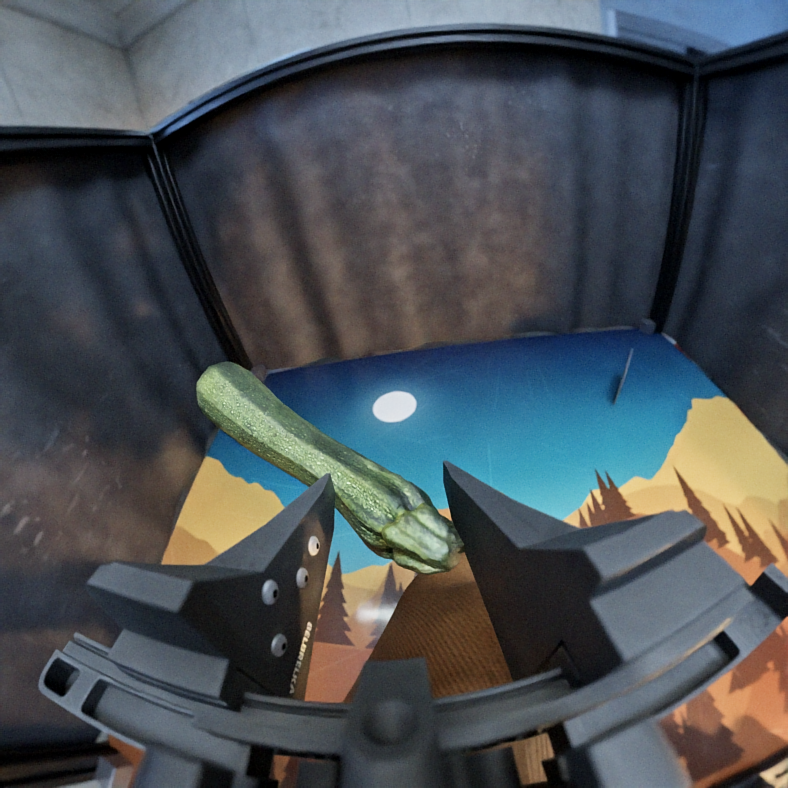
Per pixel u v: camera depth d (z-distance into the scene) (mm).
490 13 441
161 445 490
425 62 324
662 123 301
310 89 363
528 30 227
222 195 500
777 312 242
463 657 78
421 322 748
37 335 231
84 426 312
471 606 101
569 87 311
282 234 593
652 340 616
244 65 575
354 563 381
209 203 511
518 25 224
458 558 83
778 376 256
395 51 296
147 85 535
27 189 166
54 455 243
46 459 229
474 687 64
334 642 290
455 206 537
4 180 130
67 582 209
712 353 445
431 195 530
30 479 199
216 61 541
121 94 482
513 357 674
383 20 493
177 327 574
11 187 143
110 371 375
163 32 399
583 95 320
